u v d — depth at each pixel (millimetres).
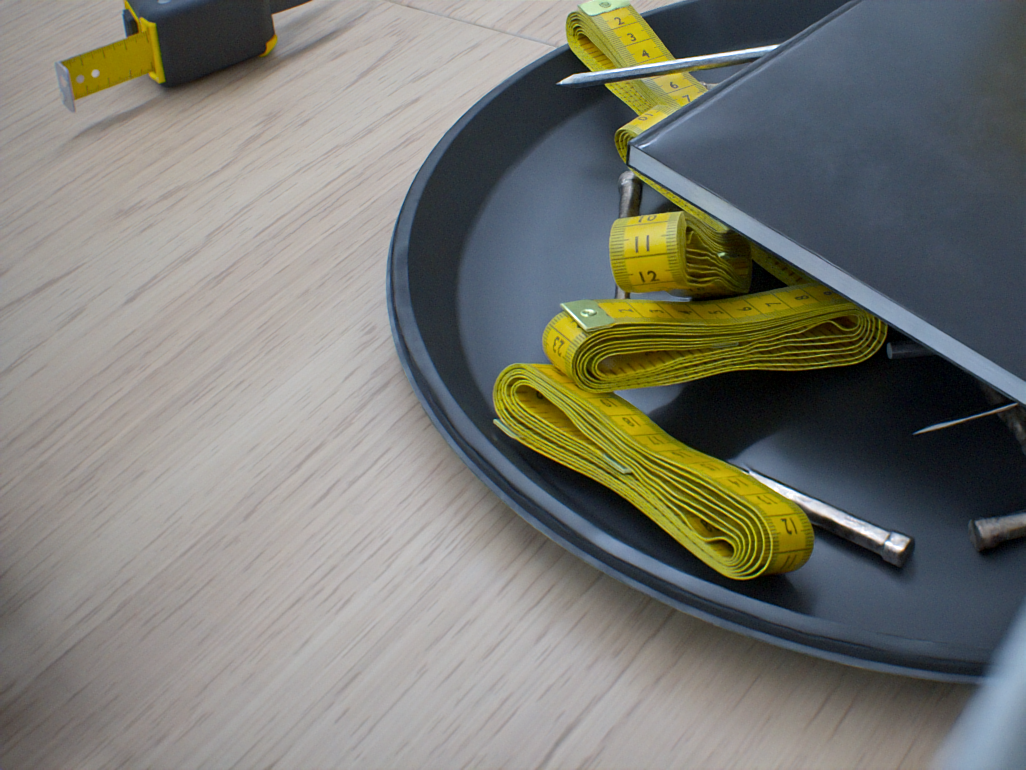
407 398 529
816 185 531
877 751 411
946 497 484
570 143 652
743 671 434
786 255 517
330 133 668
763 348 516
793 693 427
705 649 440
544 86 664
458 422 484
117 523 479
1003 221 525
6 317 563
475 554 470
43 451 505
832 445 503
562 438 484
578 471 494
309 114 681
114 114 682
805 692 427
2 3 775
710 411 517
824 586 454
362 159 651
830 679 431
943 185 537
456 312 559
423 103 687
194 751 408
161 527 478
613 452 473
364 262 592
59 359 544
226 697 424
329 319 563
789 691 428
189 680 429
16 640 438
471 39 735
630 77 635
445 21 750
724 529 448
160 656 435
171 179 639
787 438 506
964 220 524
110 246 600
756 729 417
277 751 409
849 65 583
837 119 558
